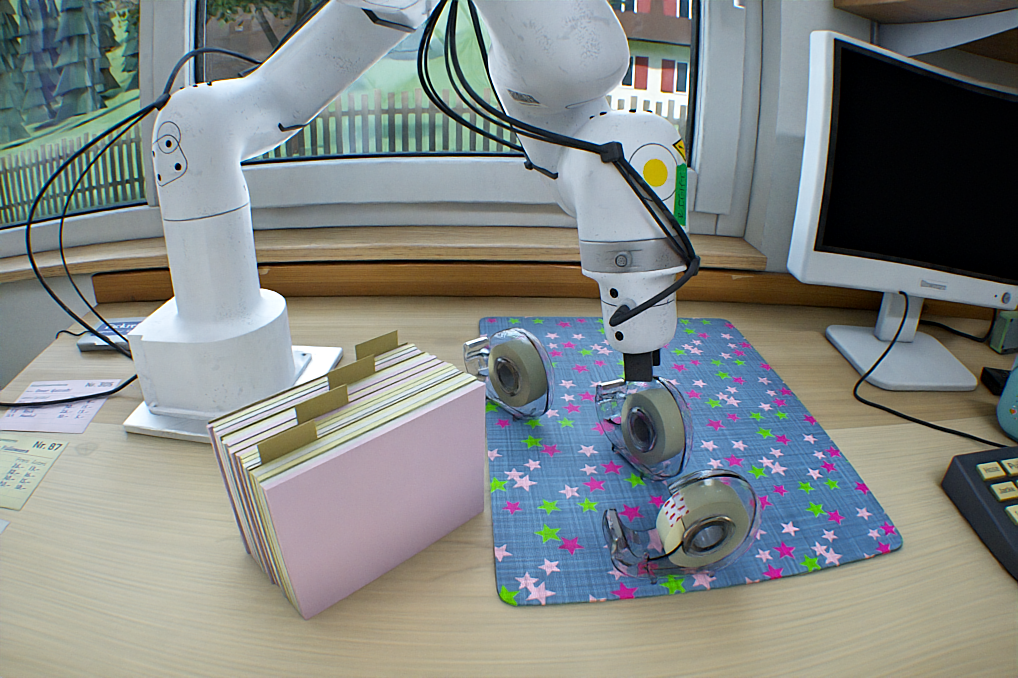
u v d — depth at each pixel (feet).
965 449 1.467
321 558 0.998
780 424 1.629
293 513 0.917
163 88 2.151
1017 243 1.680
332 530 0.996
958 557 1.060
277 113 1.543
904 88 1.471
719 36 2.122
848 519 1.240
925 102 1.480
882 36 1.882
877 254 1.780
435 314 2.314
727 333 2.196
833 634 0.947
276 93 1.539
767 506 1.309
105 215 2.486
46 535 1.097
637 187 1.137
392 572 1.151
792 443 1.541
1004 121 1.462
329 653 0.957
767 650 0.943
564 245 2.382
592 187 1.178
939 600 0.956
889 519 1.219
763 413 1.684
